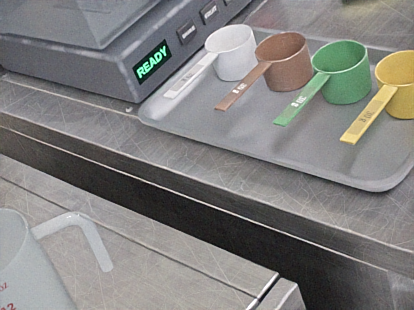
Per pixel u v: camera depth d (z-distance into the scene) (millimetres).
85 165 819
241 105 712
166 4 797
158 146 713
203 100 741
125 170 750
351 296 614
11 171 828
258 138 663
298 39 708
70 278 655
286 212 588
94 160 789
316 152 621
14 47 889
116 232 685
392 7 765
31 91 898
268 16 839
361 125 566
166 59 787
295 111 609
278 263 664
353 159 598
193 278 604
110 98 810
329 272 610
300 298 575
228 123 696
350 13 784
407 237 520
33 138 878
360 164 591
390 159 583
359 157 597
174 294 597
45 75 885
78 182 875
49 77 881
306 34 738
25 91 904
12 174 822
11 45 891
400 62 629
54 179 785
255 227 644
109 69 762
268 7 856
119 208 709
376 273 560
